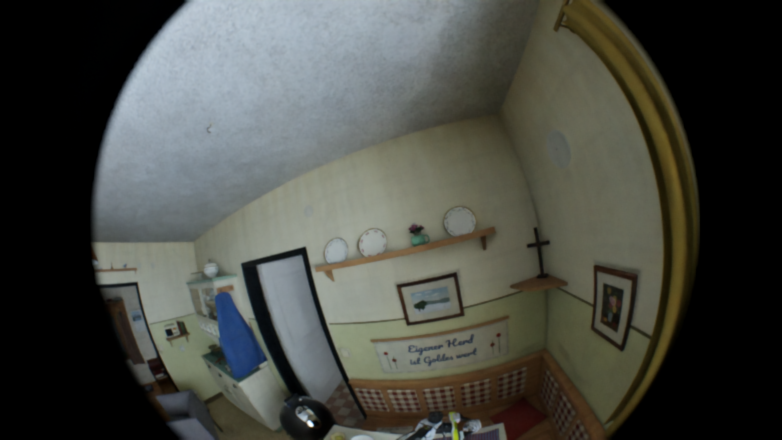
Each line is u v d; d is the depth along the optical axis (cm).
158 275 108.0
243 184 109.5
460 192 106.2
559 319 72.9
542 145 68.1
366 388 110.6
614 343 24.4
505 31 36.7
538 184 83.5
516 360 89.9
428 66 58.9
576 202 54.2
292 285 205.3
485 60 54.8
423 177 111.3
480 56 52.7
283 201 135.2
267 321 152.0
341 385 206.0
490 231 92.8
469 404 90.3
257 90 45.9
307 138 90.0
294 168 117.6
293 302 196.9
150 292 84.7
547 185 74.7
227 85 35.7
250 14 16.2
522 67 53.4
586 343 43.7
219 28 13.8
